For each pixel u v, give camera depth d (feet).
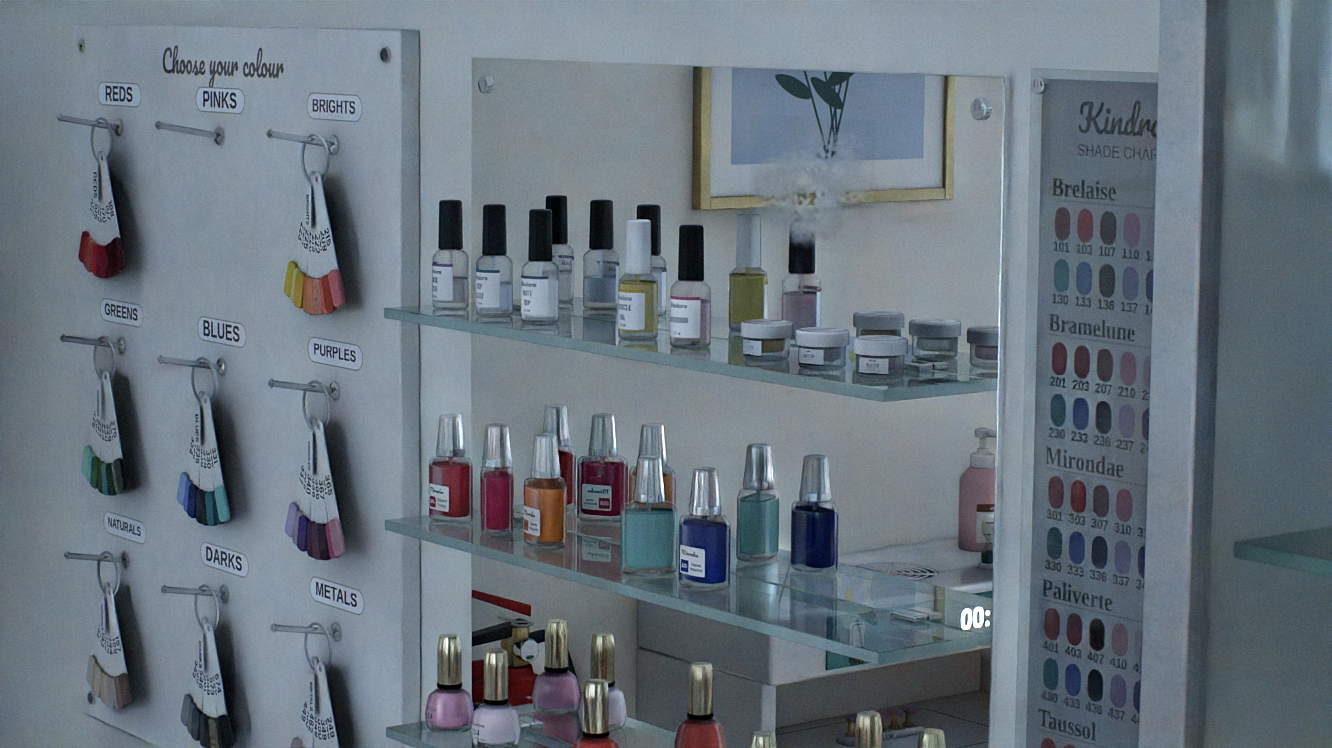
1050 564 5.836
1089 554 5.747
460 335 7.492
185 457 8.585
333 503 7.779
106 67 8.826
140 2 8.758
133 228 8.752
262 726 8.329
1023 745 5.950
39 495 9.543
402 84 7.528
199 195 8.412
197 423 8.339
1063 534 5.801
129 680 8.978
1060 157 5.738
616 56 6.887
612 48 6.898
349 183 7.753
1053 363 5.792
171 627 8.731
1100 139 5.649
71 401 9.306
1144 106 5.551
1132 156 5.585
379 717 7.816
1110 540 5.699
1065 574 5.804
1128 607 5.672
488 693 7.125
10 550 9.754
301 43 7.903
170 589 8.333
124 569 8.951
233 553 8.393
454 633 7.610
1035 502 5.858
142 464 8.807
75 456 9.310
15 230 9.555
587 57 6.979
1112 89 5.614
